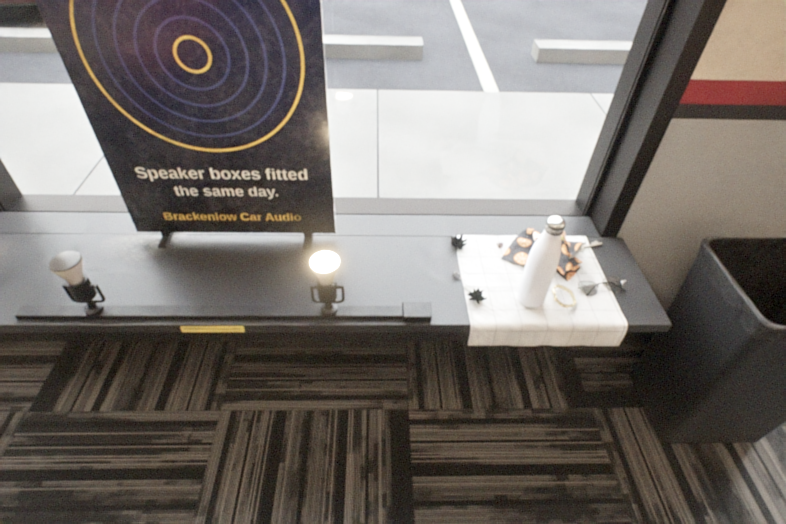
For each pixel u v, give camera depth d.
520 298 1.200
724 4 0.985
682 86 1.104
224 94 1.073
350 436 1.490
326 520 1.314
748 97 1.139
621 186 1.303
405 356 1.712
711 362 1.252
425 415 1.549
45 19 0.958
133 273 1.254
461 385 1.633
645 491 1.395
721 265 1.201
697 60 1.063
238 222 1.326
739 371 1.196
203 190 1.250
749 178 1.301
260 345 1.728
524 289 1.172
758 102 1.149
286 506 1.337
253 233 1.383
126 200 1.266
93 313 1.122
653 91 1.156
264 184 1.241
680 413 1.394
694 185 1.313
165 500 1.339
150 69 1.031
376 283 1.253
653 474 1.431
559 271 1.289
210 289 1.221
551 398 1.606
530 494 1.379
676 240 1.452
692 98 1.138
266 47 1.005
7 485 1.356
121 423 1.499
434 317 1.175
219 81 1.052
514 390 1.625
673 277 1.564
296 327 1.153
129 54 1.008
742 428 1.433
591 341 1.199
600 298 1.236
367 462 1.433
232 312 1.148
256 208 1.294
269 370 1.654
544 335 1.182
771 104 1.153
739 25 1.026
